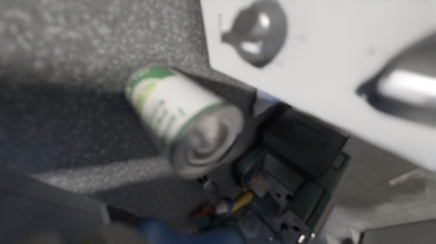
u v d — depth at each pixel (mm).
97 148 161
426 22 59
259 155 490
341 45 82
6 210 844
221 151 144
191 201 418
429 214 448
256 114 362
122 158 189
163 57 160
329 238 927
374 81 80
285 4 91
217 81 238
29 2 89
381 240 571
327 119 113
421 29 61
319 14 82
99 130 153
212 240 117
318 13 82
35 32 95
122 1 116
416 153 84
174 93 113
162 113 106
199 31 173
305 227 366
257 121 454
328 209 396
